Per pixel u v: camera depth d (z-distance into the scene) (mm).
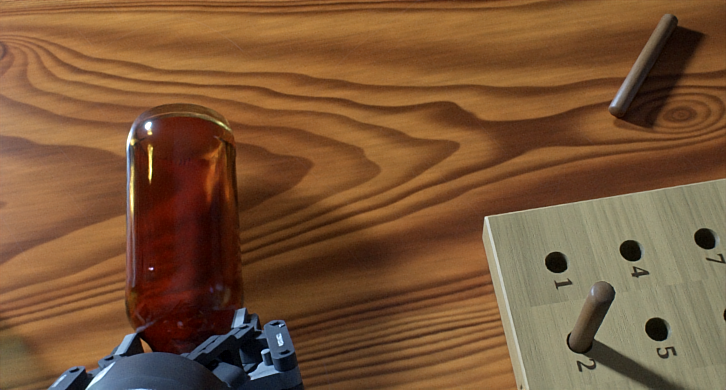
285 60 646
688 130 588
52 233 585
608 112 600
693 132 587
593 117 599
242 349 458
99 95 643
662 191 528
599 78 615
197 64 650
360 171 591
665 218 518
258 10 673
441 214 570
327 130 611
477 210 569
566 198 569
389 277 550
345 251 561
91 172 608
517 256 513
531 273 507
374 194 581
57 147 622
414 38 647
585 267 506
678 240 510
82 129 628
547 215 526
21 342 547
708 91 602
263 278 556
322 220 574
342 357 525
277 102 627
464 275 546
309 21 663
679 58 619
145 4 686
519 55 631
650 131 590
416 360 521
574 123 598
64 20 684
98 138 623
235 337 442
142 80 647
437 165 589
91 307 555
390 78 630
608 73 617
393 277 549
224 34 663
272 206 583
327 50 647
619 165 578
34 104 643
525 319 493
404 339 528
